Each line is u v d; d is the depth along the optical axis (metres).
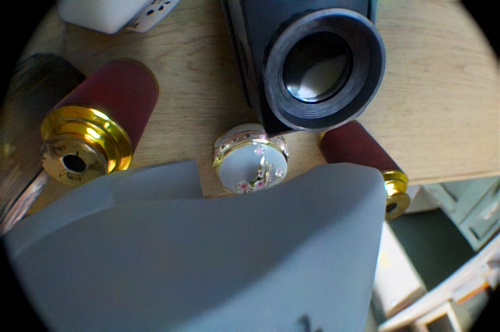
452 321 1.030
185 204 0.056
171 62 0.174
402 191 0.172
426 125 0.253
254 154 0.180
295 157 0.258
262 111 0.126
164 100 0.194
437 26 0.177
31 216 0.055
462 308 1.046
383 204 0.059
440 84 0.218
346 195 0.054
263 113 0.127
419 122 0.249
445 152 0.289
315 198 0.053
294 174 0.276
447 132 0.265
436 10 0.167
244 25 0.100
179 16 0.154
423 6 0.165
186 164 0.120
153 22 0.148
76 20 0.096
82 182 0.114
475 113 0.250
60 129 0.102
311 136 0.242
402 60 0.197
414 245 1.267
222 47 0.173
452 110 0.243
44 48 0.147
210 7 0.153
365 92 0.106
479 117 0.255
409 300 1.224
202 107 0.203
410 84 0.215
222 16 0.158
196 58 0.175
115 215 0.053
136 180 0.087
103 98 0.116
